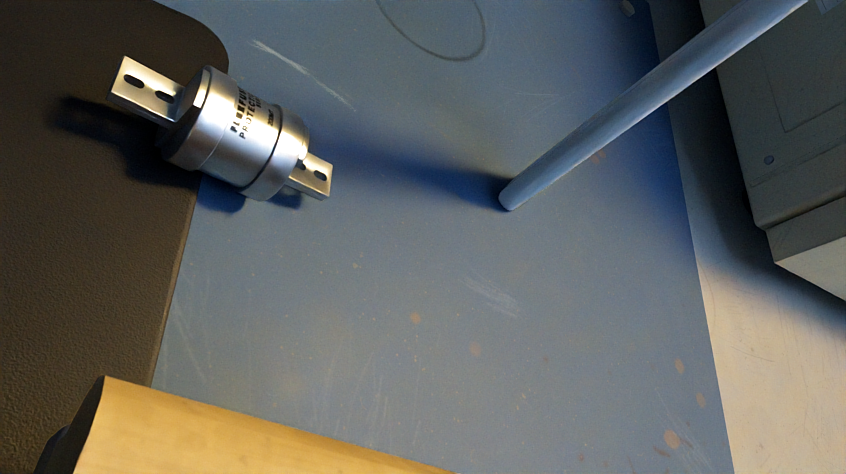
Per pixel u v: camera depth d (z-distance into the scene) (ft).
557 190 0.882
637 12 1.316
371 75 0.762
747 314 1.056
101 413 0.224
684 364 0.881
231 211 0.576
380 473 0.292
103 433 0.219
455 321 0.674
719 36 0.534
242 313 0.540
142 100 0.482
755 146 1.149
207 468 0.236
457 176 0.774
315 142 0.667
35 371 0.423
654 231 0.985
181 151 0.491
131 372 0.457
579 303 0.805
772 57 1.179
